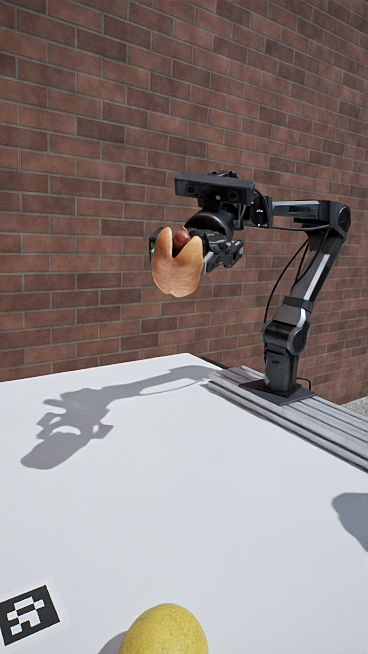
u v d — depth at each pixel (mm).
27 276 1680
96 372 1153
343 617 465
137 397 1007
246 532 585
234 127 2106
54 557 522
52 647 413
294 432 881
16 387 1022
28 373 1771
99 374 1140
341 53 2430
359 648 431
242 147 2164
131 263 1939
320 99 2414
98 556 528
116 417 899
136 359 2073
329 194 2646
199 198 684
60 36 1557
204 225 673
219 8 1911
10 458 726
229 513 621
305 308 935
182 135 1945
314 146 2471
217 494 663
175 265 501
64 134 1642
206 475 711
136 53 1736
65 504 619
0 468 696
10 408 911
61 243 1730
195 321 2239
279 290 2573
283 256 2526
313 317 2832
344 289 2969
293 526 602
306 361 2897
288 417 892
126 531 573
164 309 2105
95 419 885
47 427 839
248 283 2406
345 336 3110
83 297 1839
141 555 533
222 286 2295
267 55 2126
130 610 457
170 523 593
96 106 1689
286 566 530
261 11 2046
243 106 2110
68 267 1770
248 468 740
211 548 552
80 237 1771
